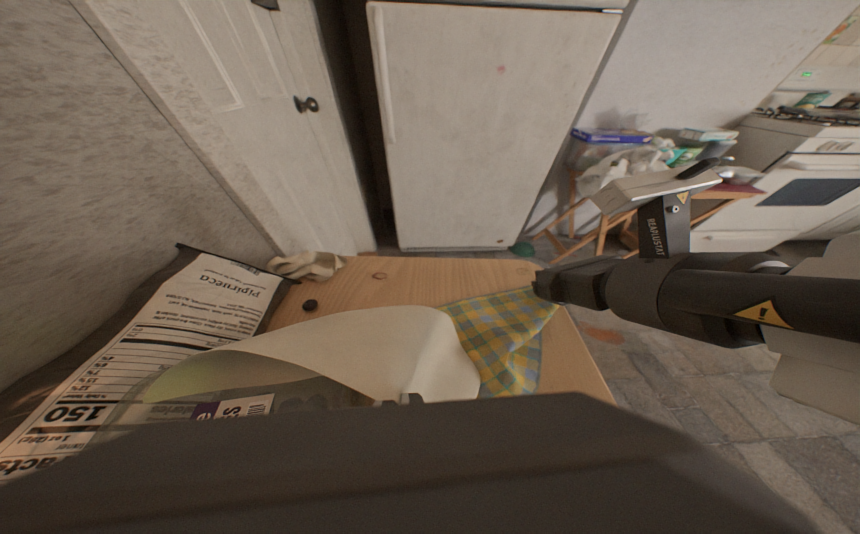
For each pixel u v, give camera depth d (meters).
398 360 0.117
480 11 0.642
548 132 0.918
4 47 0.171
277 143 0.680
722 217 1.323
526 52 0.717
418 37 0.676
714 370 0.987
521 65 0.742
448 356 0.268
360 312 0.176
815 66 1.190
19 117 0.176
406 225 1.284
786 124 1.037
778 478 0.724
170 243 0.280
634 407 0.869
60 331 0.192
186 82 0.291
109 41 0.225
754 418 0.851
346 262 0.396
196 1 0.438
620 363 1.001
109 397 0.180
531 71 0.757
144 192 0.255
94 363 0.184
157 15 0.369
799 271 0.126
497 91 0.796
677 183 0.172
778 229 1.474
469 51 0.708
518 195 1.160
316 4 0.762
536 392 0.254
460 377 0.250
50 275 0.188
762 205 1.278
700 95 1.066
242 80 0.549
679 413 0.857
